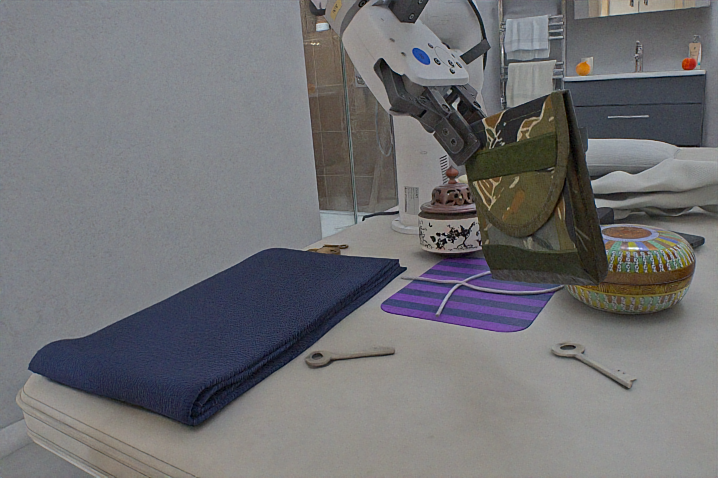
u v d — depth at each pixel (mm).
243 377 522
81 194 1635
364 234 1040
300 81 2434
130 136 1758
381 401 489
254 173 2243
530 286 717
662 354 528
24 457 1484
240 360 538
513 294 696
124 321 659
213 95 2030
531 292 689
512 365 530
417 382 515
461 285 741
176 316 667
